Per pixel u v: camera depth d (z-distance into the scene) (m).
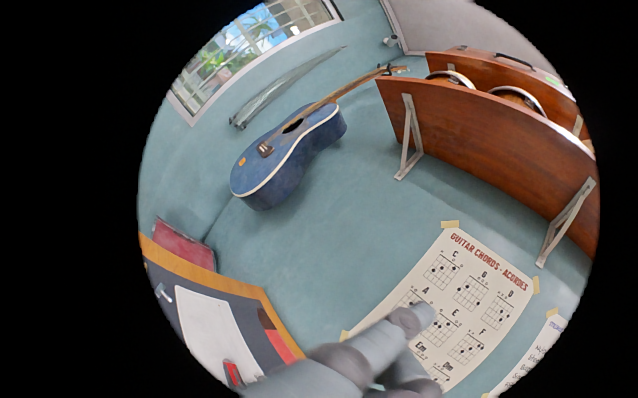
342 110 0.903
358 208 0.549
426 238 0.437
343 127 0.613
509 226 0.366
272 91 0.729
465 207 0.436
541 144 0.215
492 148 0.337
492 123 0.286
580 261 0.209
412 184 0.526
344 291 0.438
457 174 0.490
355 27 0.805
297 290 0.480
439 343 0.299
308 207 0.624
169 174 0.526
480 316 0.296
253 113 0.782
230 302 0.320
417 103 0.400
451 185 0.481
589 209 0.160
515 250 0.333
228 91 0.599
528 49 0.415
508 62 0.310
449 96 0.313
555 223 0.285
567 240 0.263
